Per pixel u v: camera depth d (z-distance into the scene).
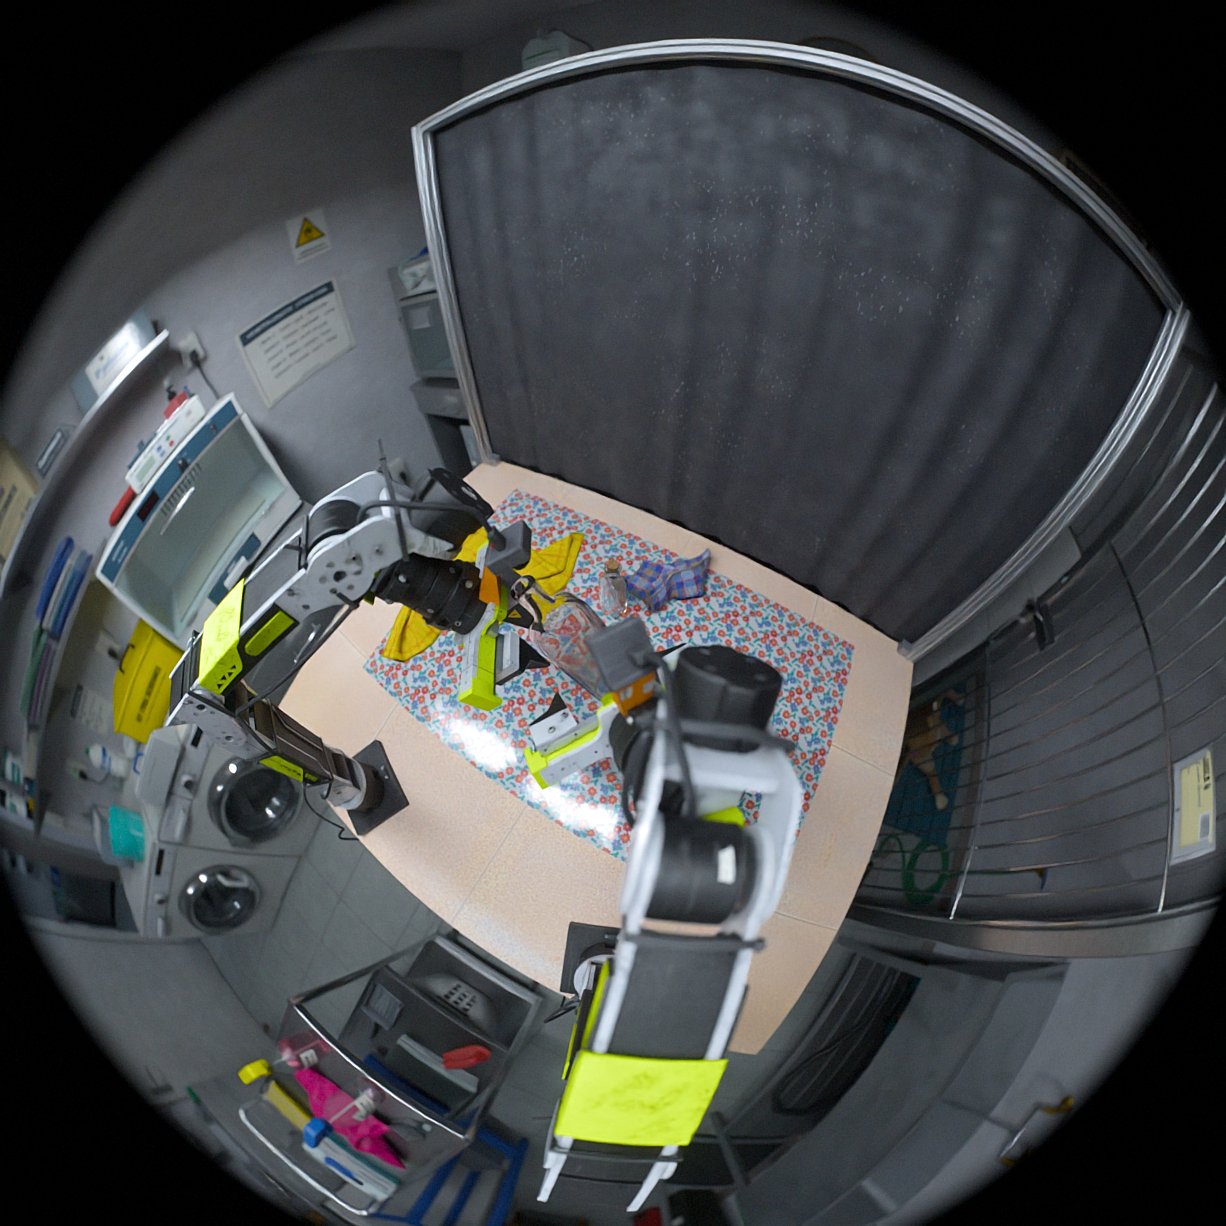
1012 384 0.179
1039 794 0.615
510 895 0.475
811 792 0.551
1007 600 0.582
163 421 0.291
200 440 0.345
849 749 0.584
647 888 0.126
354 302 0.735
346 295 0.680
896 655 0.674
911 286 0.190
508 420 0.820
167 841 0.309
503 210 0.309
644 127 0.128
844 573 0.658
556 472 0.913
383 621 0.709
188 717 0.150
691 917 0.125
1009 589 0.578
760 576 0.764
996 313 0.124
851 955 0.846
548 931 0.447
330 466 1.122
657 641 0.689
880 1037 0.467
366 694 0.629
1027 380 0.153
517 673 0.330
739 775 0.159
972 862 0.828
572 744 0.279
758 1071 0.591
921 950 0.728
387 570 0.249
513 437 0.863
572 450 0.802
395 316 0.950
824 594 0.740
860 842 0.496
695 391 0.540
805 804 0.541
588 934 0.436
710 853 0.134
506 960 0.414
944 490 0.389
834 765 0.572
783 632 0.699
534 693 0.641
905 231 0.126
